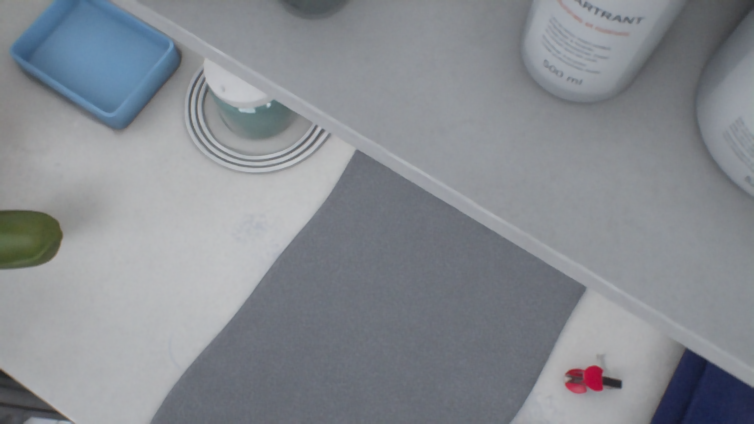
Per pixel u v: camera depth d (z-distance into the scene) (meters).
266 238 0.815
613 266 0.395
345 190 0.829
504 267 0.803
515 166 0.414
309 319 0.781
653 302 0.389
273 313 0.782
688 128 0.423
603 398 0.761
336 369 0.764
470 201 0.407
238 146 0.852
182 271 0.801
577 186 0.410
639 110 0.426
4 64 0.885
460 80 0.432
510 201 0.407
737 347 0.381
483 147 0.418
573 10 0.356
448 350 0.771
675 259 0.397
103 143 0.851
